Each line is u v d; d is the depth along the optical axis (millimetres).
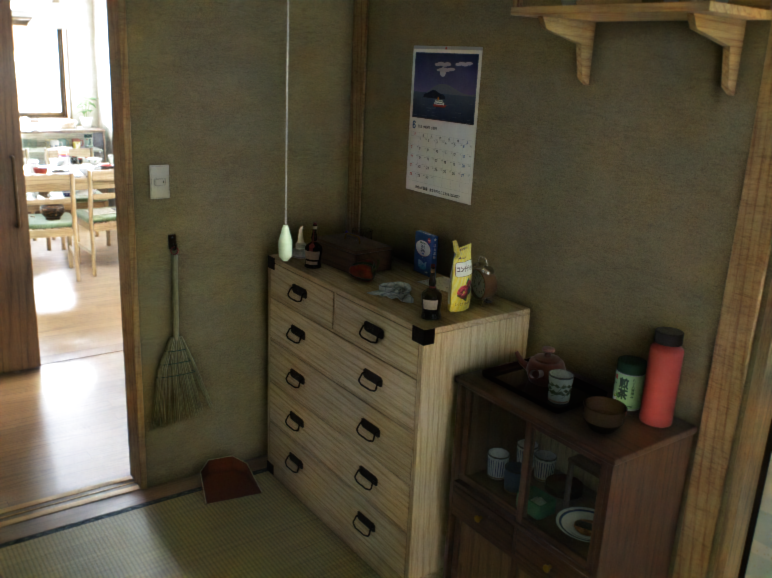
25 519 2761
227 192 2892
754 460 1922
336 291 2550
